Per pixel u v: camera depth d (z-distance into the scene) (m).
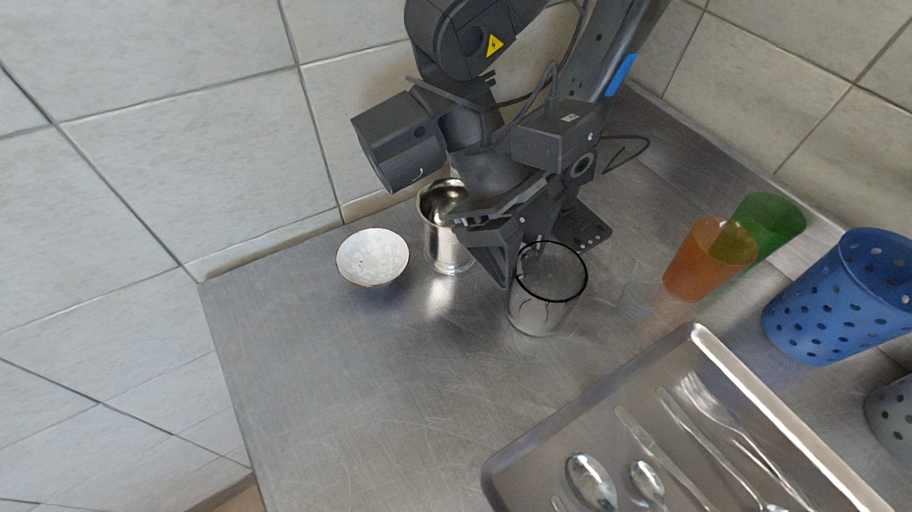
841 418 0.447
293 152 0.470
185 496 0.956
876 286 0.459
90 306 0.466
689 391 0.452
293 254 0.534
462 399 0.435
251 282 0.506
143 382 0.604
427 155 0.353
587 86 0.436
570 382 0.454
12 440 0.544
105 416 0.610
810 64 0.474
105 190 0.388
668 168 0.648
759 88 0.527
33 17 0.283
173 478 0.863
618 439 0.418
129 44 0.322
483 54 0.311
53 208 0.374
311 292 0.502
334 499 0.375
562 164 0.308
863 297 0.388
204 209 0.459
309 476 0.384
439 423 0.420
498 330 0.486
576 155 0.322
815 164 0.509
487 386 0.445
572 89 0.452
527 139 0.311
